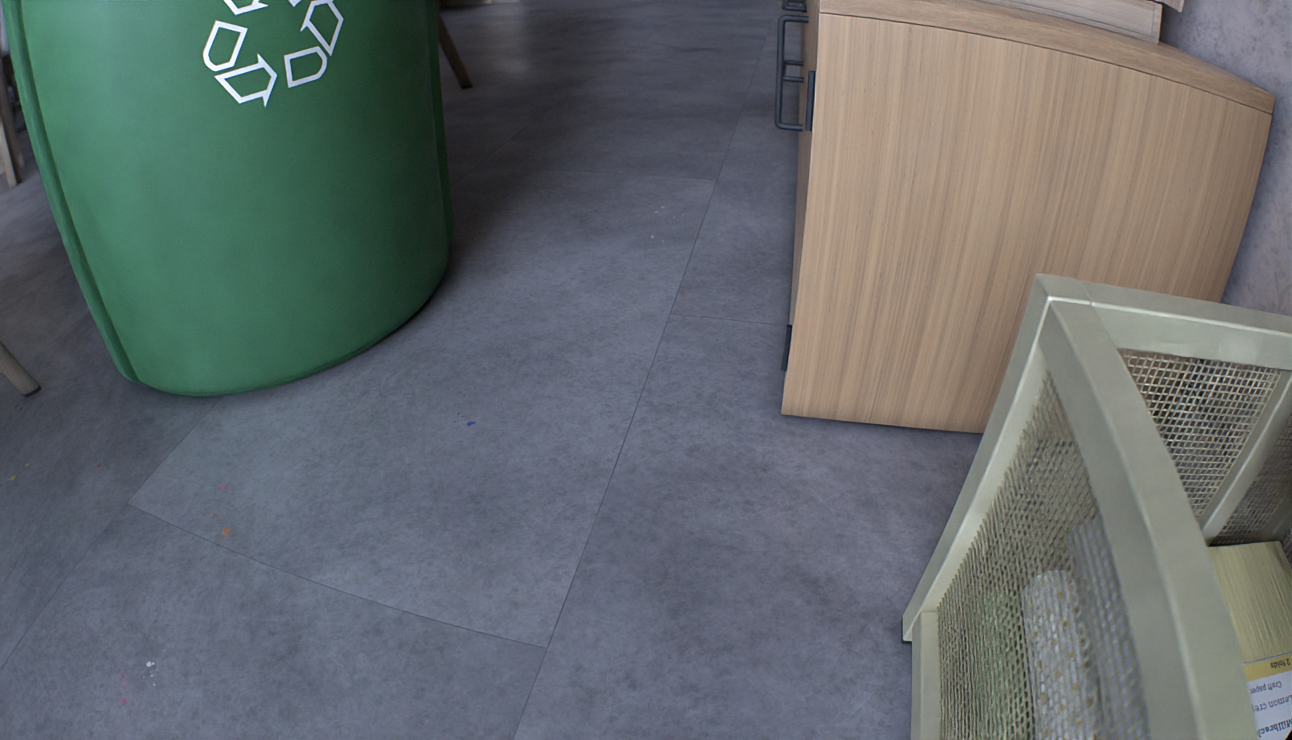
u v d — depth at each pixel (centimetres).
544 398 69.8
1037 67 42.8
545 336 79.4
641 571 51.2
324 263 67.8
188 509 54.7
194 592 46.6
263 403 68.9
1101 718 23.8
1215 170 41.6
